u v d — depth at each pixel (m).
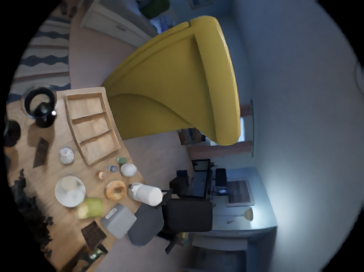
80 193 0.130
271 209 1.352
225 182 2.437
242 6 0.630
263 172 2.109
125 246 0.573
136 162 1.178
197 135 2.409
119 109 0.601
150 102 0.506
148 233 0.586
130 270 0.386
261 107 1.864
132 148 1.153
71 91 0.153
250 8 0.532
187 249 1.826
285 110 1.020
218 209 1.931
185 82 0.393
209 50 0.291
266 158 1.929
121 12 0.377
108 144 0.298
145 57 0.364
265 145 1.953
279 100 1.116
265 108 1.680
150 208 0.728
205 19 0.221
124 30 0.660
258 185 2.123
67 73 0.331
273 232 1.013
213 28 0.237
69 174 0.141
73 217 0.101
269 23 0.481
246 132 2.506
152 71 0.405
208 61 0.315
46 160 0.078
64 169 0.129
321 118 0.389
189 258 1.751
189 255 1.813
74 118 0.161
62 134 0.136
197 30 0.257
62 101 0.128
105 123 0.292
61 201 0.067
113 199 0.246
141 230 0.541
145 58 0.370
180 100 0.437
